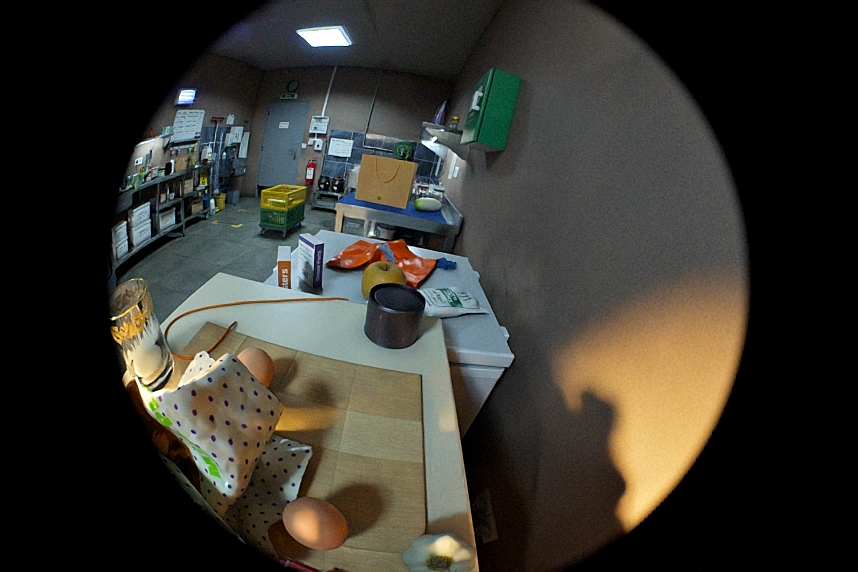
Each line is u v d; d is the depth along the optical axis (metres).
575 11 0.341
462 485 0.181
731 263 0.125
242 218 3.267
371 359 0.308
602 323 0.357
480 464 0.630
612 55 0.285
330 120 4.002
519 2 0.784
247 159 4.116
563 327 0.461
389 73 3.678
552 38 0.528
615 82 0.308
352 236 0.929
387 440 0.209
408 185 1.473
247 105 3.367
